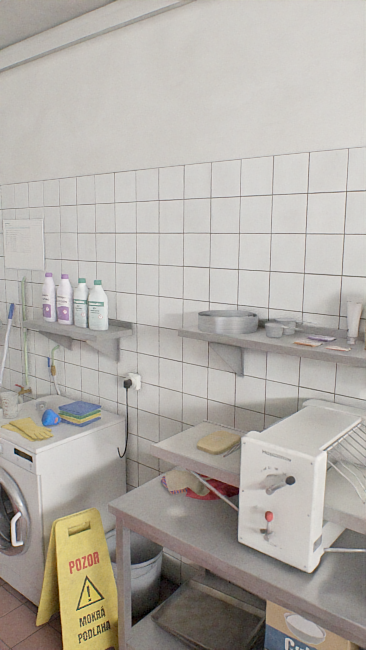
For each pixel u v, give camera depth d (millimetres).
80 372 2893
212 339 1931
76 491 2444
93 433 2488
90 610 2118
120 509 1846
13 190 3095
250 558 1563
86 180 2658
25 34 2778
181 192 2265
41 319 2836
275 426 1654
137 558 2631
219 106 2089
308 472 1426
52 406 2800
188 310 2325
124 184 2485
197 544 1634
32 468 2264
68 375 2970
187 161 2230
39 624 2310
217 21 2042
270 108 1944
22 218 3070
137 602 2362
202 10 2081
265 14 1905
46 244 2948
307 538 1455
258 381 2130
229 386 2231
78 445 2421
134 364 2599
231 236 2125
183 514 1813
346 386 1884
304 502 1446
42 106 2826
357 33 1701
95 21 2426
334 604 1362
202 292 2261
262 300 2069
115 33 2406
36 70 2822
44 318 2776
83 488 2477
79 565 2117
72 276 2831
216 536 1679
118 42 2401
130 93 2393
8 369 3390
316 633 1663
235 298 2152
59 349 2994
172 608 2101
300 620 1695
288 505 1482
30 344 3183
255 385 2142
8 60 2912
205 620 2035
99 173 2597
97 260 2681
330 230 1848
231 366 2118
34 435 2352
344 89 1754
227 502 1721
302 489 1445
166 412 2497
